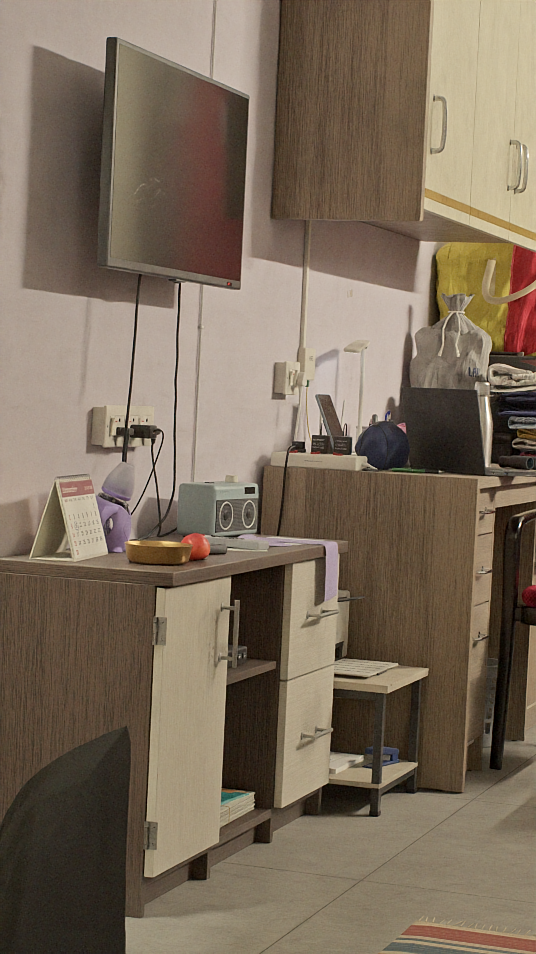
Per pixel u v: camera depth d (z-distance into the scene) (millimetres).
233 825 4091
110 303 4164
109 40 3816
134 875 3626
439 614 4910
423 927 3643
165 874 3726
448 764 4912
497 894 3925
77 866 2739
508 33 5635
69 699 3661
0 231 3691
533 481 5459
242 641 4280
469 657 4892
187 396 4591
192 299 4585
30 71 3765
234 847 4156
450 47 5068
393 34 4913
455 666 4900
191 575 3667
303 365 5289
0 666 3706
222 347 4779
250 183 4891
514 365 6274
